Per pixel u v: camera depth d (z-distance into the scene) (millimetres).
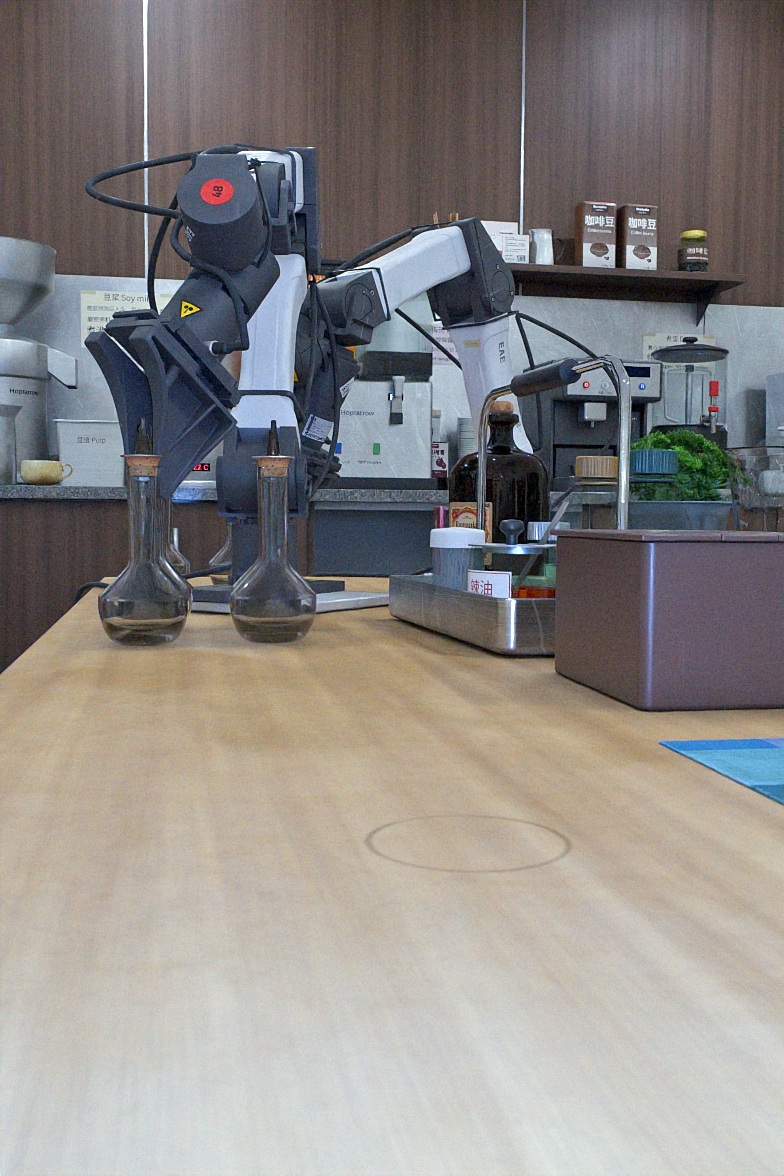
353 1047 194
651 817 345
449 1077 184
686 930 251
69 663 686
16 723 490
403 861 299
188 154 1066
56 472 2715
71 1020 204
